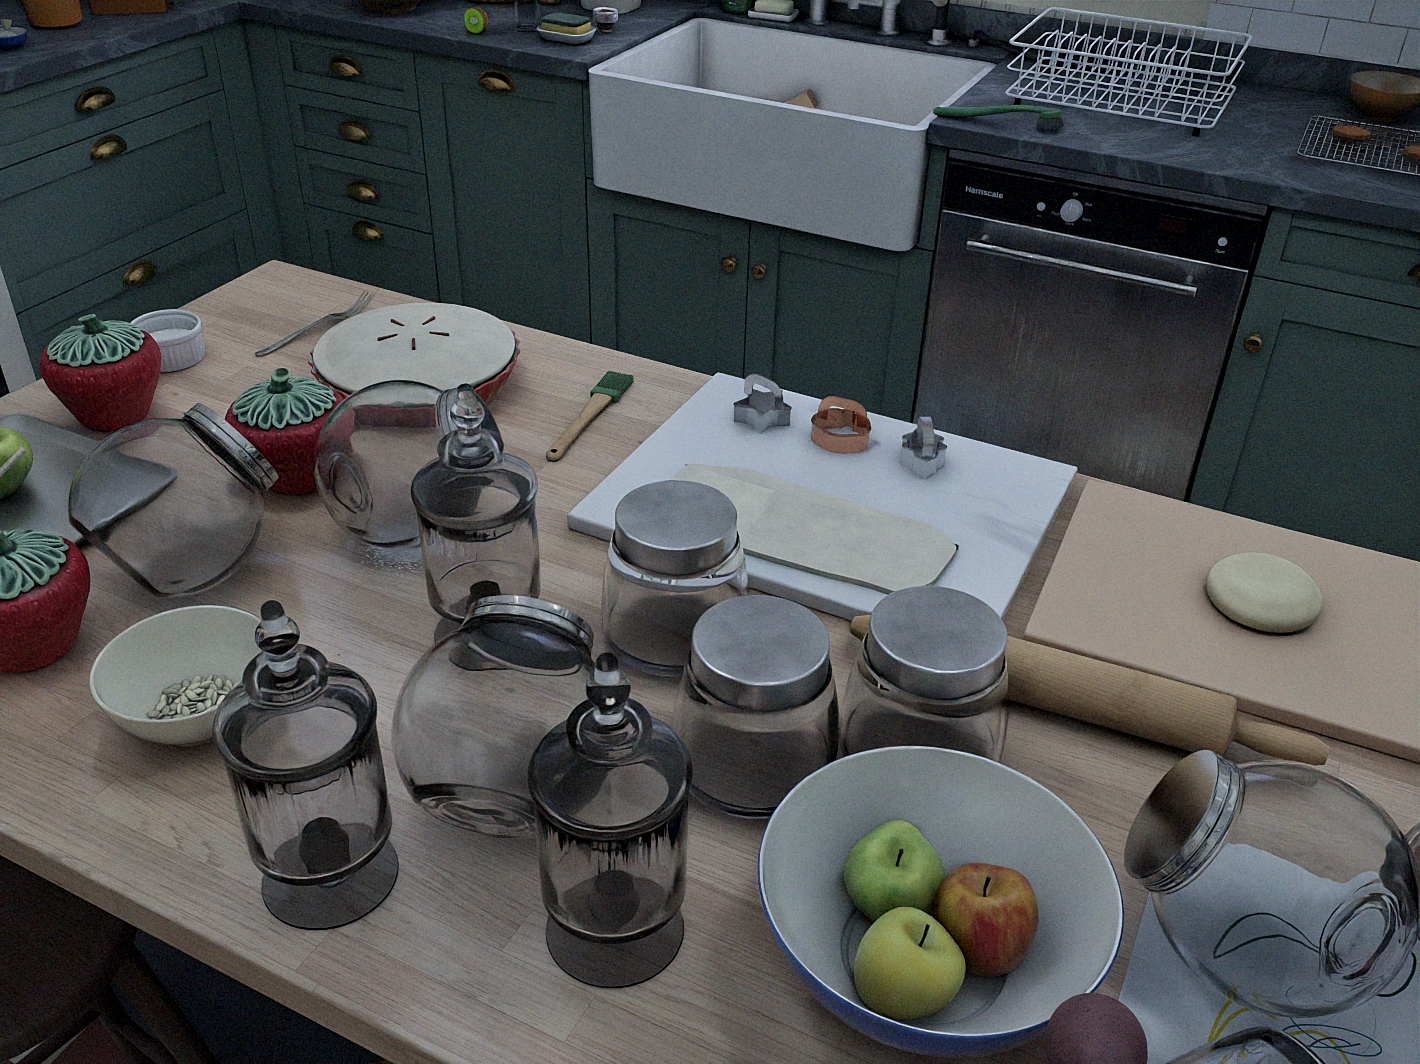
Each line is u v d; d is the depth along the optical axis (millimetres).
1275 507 2638
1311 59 2701
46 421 1511
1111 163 2393
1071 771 1116
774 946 964
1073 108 2605
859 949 901
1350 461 2519
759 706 996
